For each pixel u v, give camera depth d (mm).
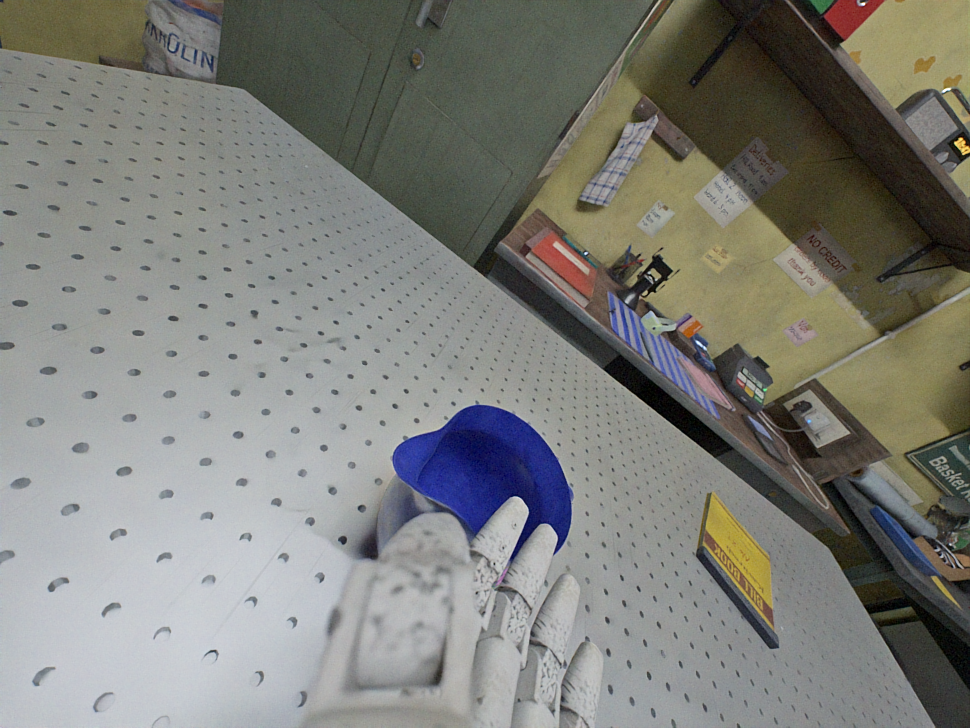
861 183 976
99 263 249
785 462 943
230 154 423
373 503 257
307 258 386
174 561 177
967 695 1558
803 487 925
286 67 762
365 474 267
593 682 116
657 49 933
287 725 164
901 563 907
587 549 355
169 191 330
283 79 776
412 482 153
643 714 275
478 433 238
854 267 1084
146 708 144
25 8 762
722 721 316
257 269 333
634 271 1194
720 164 1033
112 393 205
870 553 985
